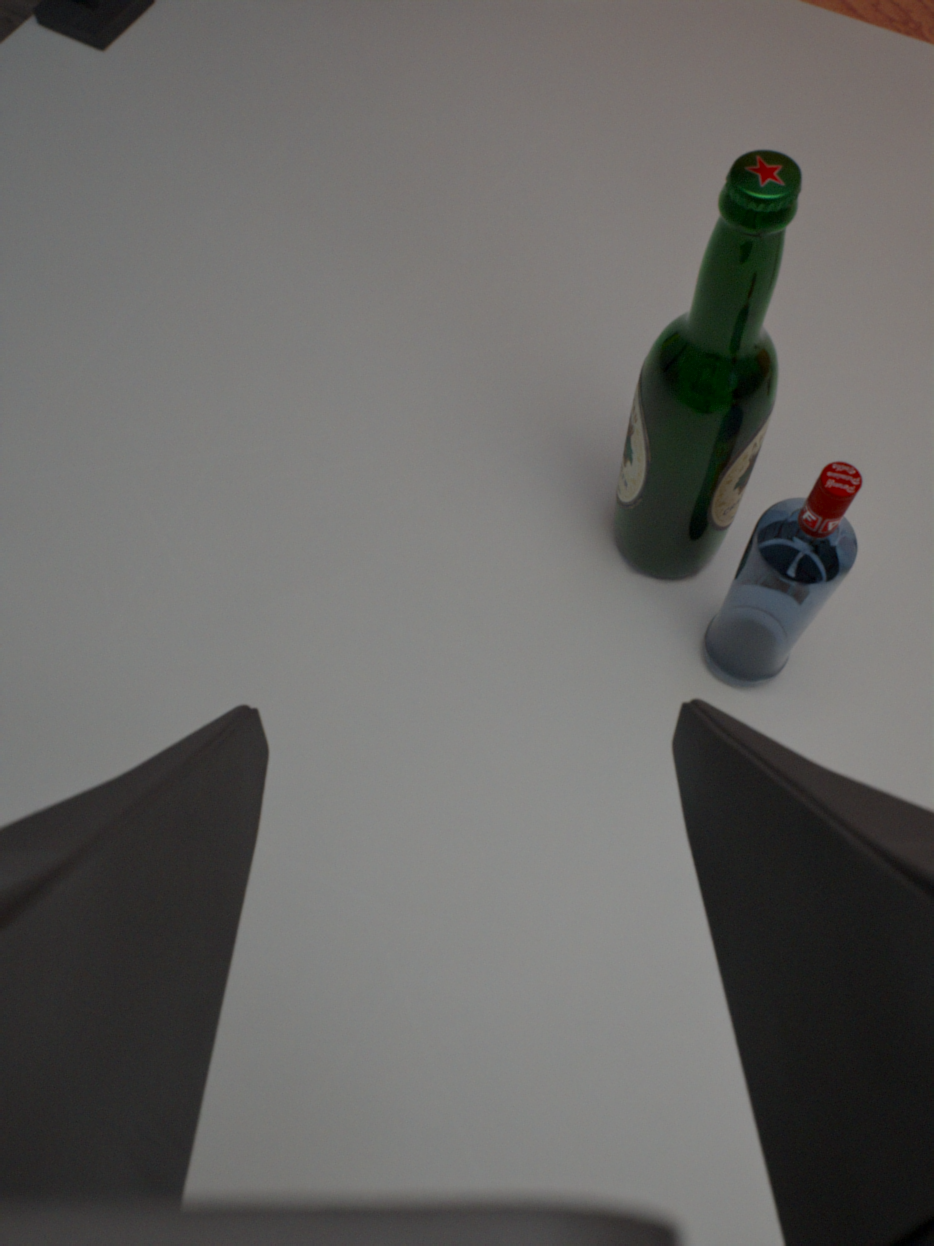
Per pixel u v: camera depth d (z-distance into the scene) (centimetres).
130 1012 9.5
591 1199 40.0
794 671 49.1
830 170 62.8
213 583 52.0
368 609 51.1
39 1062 7.6
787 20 68.7
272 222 62.3
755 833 11.0
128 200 63.5
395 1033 42.8
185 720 48.9
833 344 57.2
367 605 51.2
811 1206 10.0
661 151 63.9
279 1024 43.1
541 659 49.7
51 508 54.2
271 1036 42.9
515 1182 40.3
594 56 67.8
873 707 48.2
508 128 65.2
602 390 56.3
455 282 59.9
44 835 8.8
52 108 67.2
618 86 66.5
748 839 11.3
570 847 45.8
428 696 49.1
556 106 65.9
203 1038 11.9
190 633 50.8
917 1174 7.6
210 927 12.1
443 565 52.0
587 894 44.9
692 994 43.1
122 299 60.1
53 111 67.1
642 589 51.1
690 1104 41.3
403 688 49.3
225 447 55.5
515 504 53.4
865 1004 8.4
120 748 48.4
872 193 61.9
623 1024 42.7
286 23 70.1
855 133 64.1
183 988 11.1
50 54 69.5
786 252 60.1
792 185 32.0
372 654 50.1
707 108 65.4
